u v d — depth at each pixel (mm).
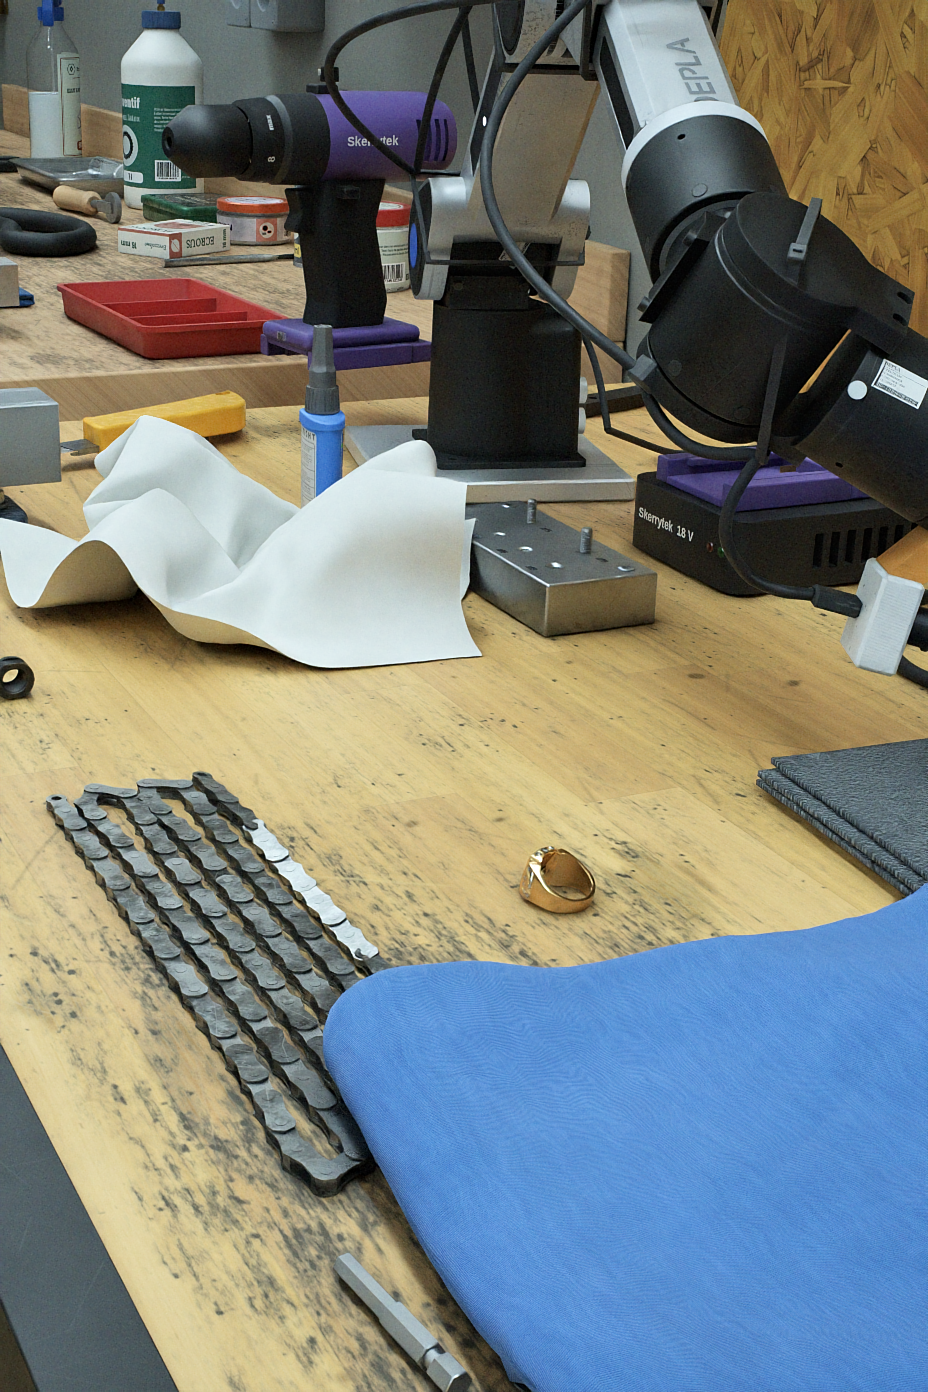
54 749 762
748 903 656
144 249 1866
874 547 999
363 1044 510
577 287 1544
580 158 1554
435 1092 490
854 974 558
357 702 821
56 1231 474
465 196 1088
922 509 702
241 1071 537
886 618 713
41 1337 437
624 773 758
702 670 873
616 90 789
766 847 699
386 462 968
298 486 1153
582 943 625
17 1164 499
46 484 1139
